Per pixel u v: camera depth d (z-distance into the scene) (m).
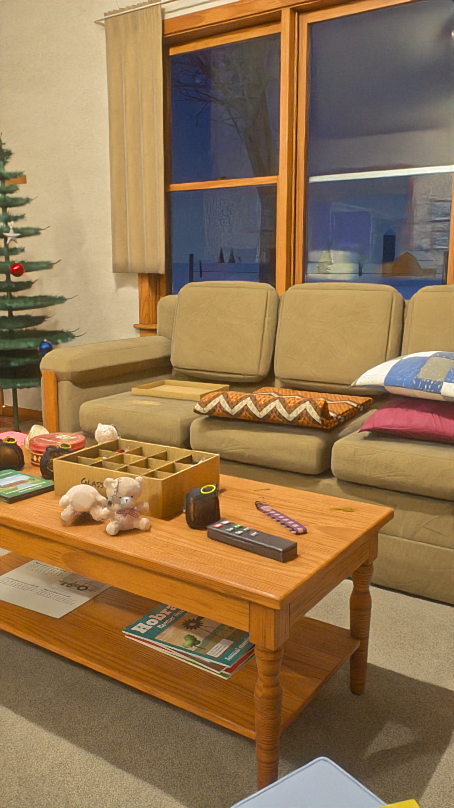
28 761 1.341
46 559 1.437
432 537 1.953
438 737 1.410
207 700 1.303
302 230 3.186
